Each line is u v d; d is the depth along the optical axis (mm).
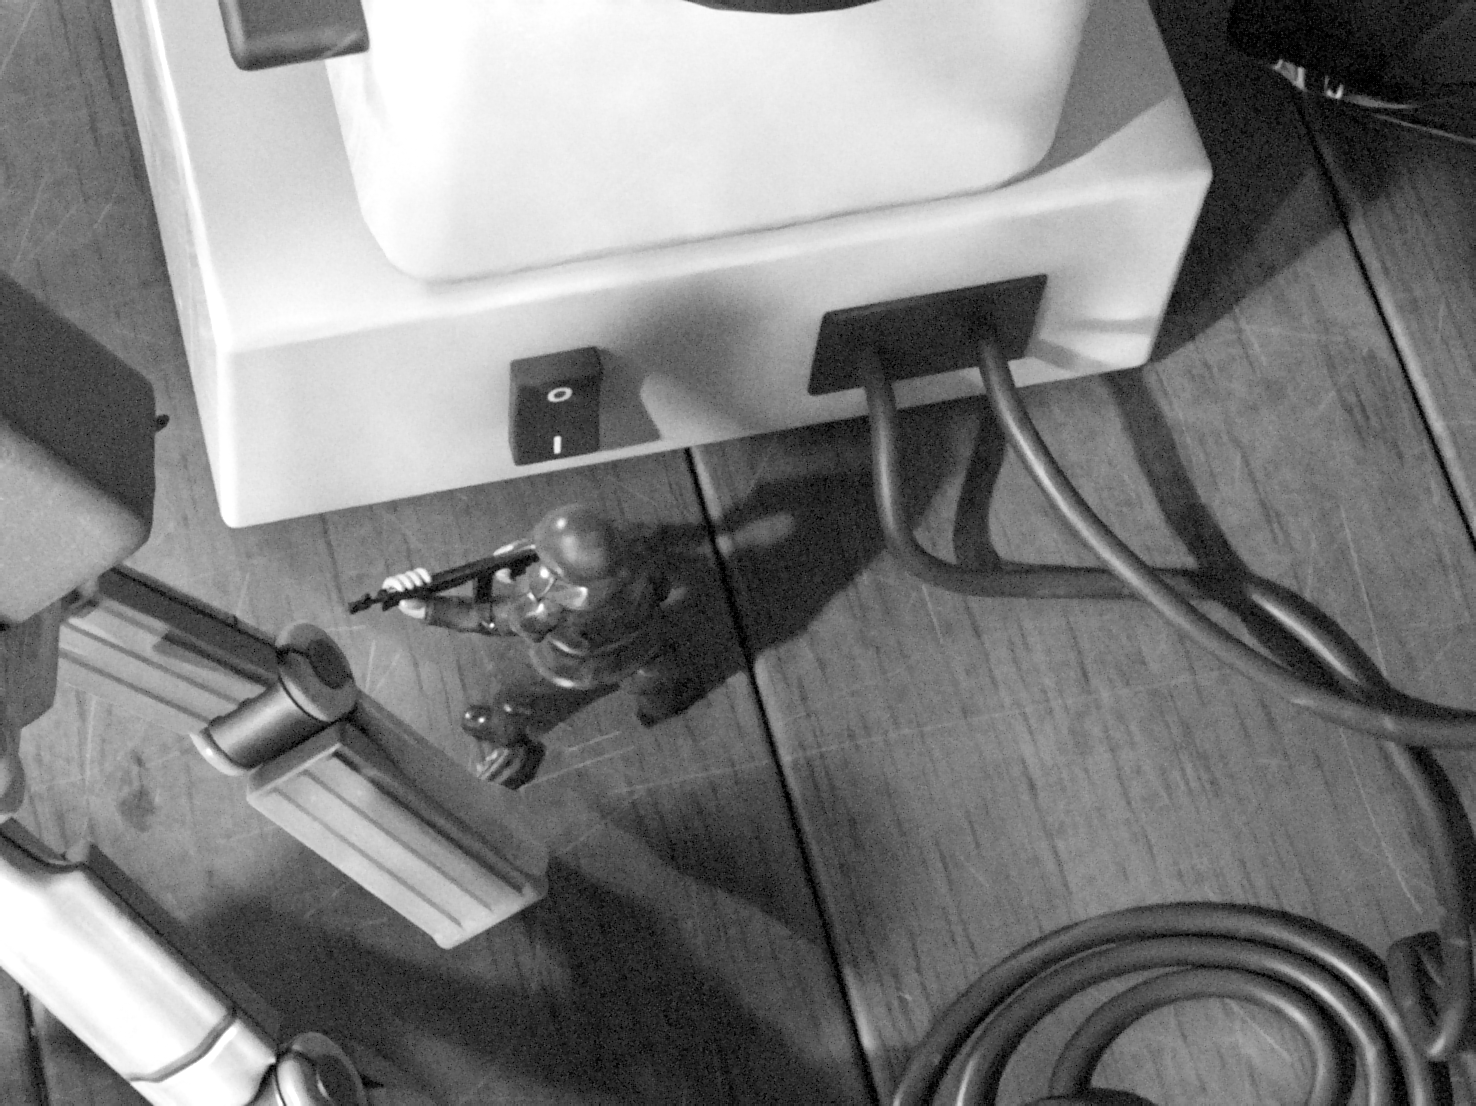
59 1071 714
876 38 671
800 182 705
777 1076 716
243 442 739
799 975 726
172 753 747
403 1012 721
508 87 660
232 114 737
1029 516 778
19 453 386
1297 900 736
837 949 730
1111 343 779
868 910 733
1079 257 748
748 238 724
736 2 602
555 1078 715
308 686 460
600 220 701
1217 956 725
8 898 408
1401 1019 713
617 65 661
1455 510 781
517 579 769
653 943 729
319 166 731
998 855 739
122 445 398
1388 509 781
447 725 752
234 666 455
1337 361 799
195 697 457
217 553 770
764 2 604
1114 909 734
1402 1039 717
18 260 806
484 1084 714
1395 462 786
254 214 725
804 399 772
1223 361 798
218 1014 415
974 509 779
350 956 726
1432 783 744
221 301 715
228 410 729
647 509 777
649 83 668
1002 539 775
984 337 758
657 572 713
